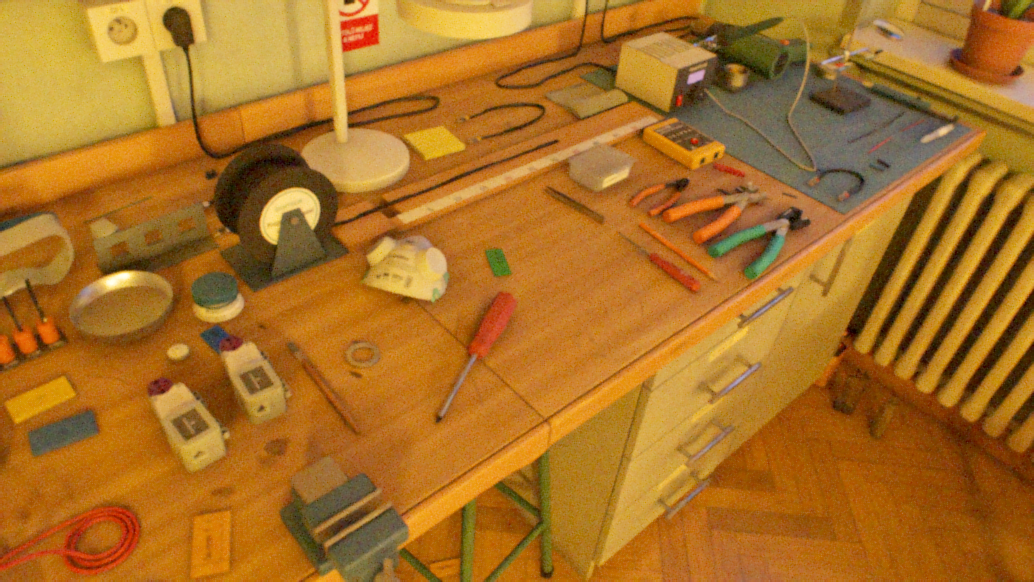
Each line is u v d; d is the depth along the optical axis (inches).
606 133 50.06
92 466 27.59
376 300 36.03
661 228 42.65
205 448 27.52
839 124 54.86
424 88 54.00
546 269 38.90
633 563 62.82
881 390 81.00
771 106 56.37
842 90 58.46
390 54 52.06
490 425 30.57
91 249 37.42
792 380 69.22
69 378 30.79
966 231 65.74
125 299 34.19
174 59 42.09
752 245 42.01
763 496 69.07
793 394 72.90
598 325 35.81
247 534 25.95
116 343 31.87
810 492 69.79
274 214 34.81
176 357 31.85
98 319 33.05
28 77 37.52
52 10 36.63
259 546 25.64
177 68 42.48
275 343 33.28
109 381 30.83
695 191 46.09
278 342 33.34
